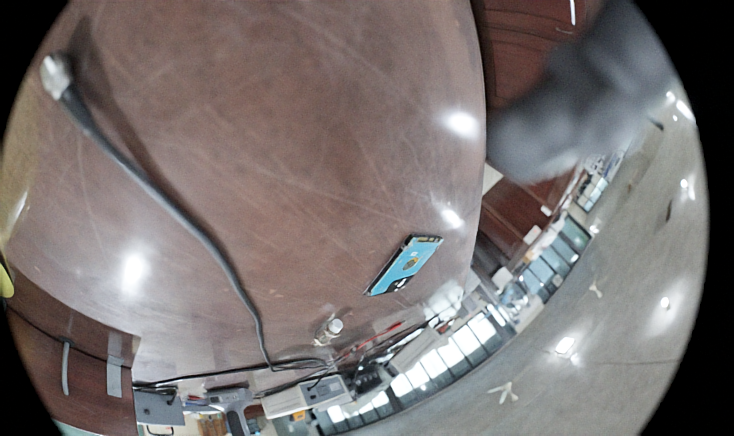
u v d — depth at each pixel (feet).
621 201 11.151
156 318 0.385
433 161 0.473
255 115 0.249
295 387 1.716
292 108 0.267
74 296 0.183
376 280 0.737
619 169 13.009
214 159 0.259
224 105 0.219
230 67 0.190
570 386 3.688
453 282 1.496
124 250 0.244
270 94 0.240
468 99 0.386
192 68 0.164
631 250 5.190
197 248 0.336
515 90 2.922
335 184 0.394
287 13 0.171
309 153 0.328
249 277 0.453
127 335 0.358
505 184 7.113
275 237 0.412
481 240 9.356
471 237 0.983
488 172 6.520
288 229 0.414
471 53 0.303
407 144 0.404
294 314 0.670
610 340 3.214
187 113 0.198
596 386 2.175
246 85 0.216
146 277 0.304
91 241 0.186
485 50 2.811
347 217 0.469
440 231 0.742
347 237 0.516
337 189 0.404
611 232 9.295
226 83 0.201
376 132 0.356
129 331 0.354
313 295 0.634
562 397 3.568
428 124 0.391
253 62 0.200
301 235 0.442
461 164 0.532
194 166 0.248
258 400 2.206
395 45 0.254
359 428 15.006
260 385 1.373
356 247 0.561
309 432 15.225
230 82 0.203
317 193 0.389
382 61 0.268
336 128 0.319
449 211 0.674
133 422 0.261
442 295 1.630
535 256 8.732
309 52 0.221
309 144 0.318
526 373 7.955
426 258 0.795
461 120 0.421
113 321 0.301
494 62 2.869
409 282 0.955
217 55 0.171
